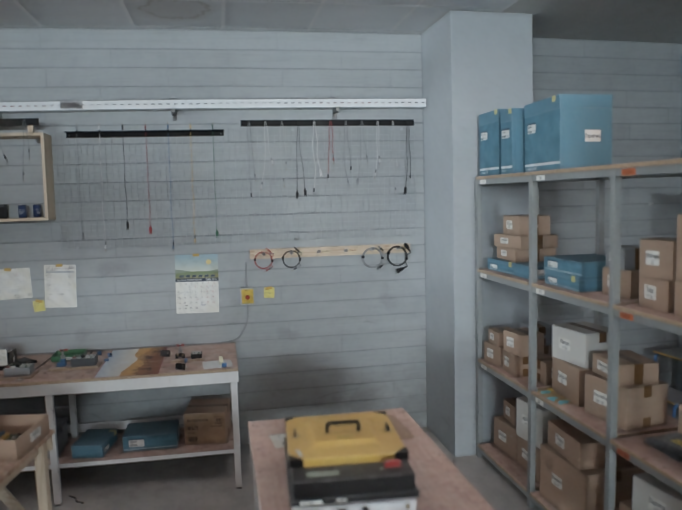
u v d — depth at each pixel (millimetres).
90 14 3909
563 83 4879
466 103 4119
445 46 4165
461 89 4105
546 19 4297
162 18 4060
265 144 4490
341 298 4690
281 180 4525
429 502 2012
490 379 4316
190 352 4283
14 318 4271
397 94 4640
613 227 2707
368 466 1985
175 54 4324
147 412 4492
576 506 3171
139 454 3949
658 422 2914
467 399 4296
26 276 4260
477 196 4139
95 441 3969
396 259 4744
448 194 4238
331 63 4531
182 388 4524
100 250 4340
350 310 4710
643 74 5004
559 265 3263
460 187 4159
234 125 4439
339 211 4632
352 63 4559
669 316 2433
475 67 4110
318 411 4728
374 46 4578
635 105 5013
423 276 4795
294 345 4652
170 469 4234
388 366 4803
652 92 5032
